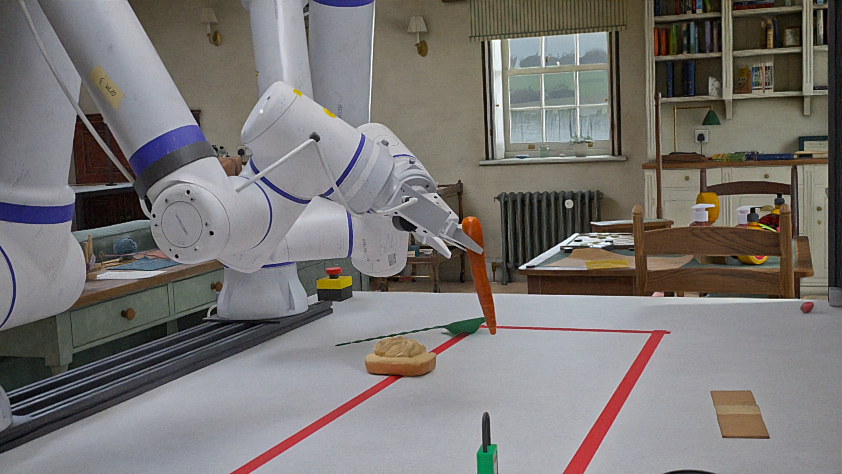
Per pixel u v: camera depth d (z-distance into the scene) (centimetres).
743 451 128.8
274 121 130.5
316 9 197.4
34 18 141.8
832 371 165.9
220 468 131.4
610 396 157.0
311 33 201.3
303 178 134.2
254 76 807.6
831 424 138.2
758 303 227.5
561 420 145.7
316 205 174.2
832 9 217.0
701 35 688.3
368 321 227.1
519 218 730.0
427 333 211.1
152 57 126.3
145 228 387.7
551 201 719.8
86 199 821.1
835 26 217.3
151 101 123.6
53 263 152.0
